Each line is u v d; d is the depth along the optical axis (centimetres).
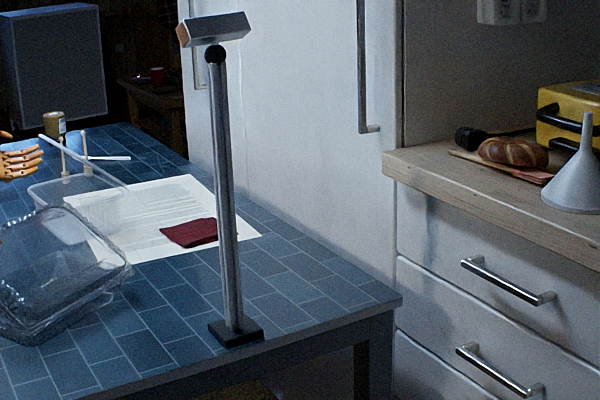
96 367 97.7
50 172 178.8
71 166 182.7
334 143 144.1
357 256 145.3
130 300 115.7
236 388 217.5
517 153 109.3
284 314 110.6
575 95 116.1
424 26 122.9
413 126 127.8
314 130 149.8
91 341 104.1
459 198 110.1
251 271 124.6
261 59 163.8
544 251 100.8
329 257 128.8
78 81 487.1
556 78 142.6
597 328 94.5
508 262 107.8
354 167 139.6
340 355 159.8
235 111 181.6
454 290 120.7
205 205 154.0
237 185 189.7
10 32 454.1
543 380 105.6
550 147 117.8
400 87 124.2
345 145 140.8
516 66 136.1
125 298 116.4
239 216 147.8
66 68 479.9
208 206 153.4
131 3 609.4
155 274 124.3
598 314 93.9
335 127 142.6
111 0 600.0
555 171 113.7
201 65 194.9
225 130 94.7
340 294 116.0
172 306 113.7
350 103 136.3
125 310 112.7
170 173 174.5
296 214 164.3
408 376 137.7
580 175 98.1
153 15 619.3
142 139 203.3
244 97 175.5
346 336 112.6
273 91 161.9
